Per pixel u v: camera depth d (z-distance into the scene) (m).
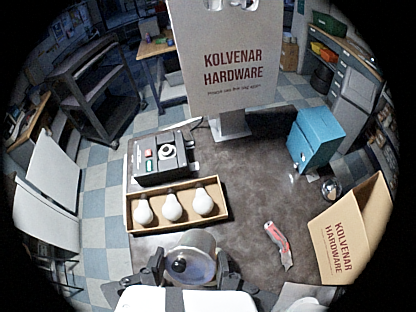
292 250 0.424
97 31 3.250
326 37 1.386
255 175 0.577
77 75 1.072
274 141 0.641
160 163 0.572
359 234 0.217
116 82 2.715
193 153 0.654
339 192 0.450
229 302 0.095
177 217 0.489
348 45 1.182
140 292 0.098
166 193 0.576
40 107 1.182
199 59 0.386
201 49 0.365
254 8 0.290
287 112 0.715
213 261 0.162
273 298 0.106
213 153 0.644
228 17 0.305
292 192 0.525
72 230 1.257
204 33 0.332
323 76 1.852
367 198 0.307
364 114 1.004
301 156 0.520
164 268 0.175
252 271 0.412
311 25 1.518
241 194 0.548
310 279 0.355
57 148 1.306
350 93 1.028
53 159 1.222
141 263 0.455
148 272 0.135
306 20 1.535
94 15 3.023
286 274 0.385
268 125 0.686
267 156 0.610
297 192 0.522
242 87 0.473
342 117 1.224
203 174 0.603
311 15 1.455
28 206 0.785
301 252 0.413
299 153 0.532
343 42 1.217
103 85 1.423
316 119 0.455
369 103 0.925
